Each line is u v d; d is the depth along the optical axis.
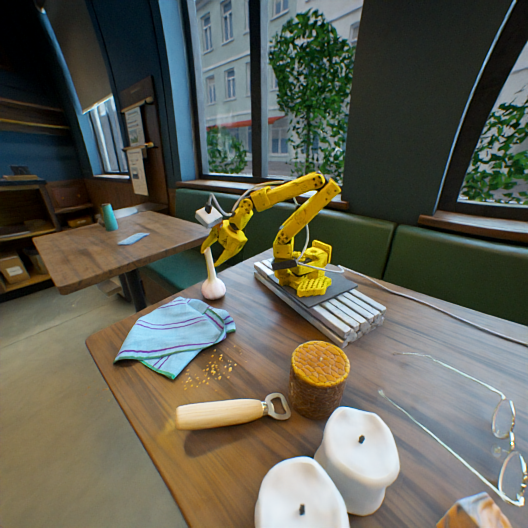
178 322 0.459
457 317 0.466
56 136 3.102
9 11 2.646
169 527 0.693
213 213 0.422
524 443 0.267
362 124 0.792
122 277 1.701
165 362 0.376
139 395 0.325
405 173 0.761
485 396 0.314
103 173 3.179
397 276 0.789
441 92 0.627
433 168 0.702
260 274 0.626
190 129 1.574
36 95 2.877
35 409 1.027
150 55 1.410
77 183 3.446
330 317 0.426
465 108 0.616
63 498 0.763
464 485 0.231
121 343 0.419
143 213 1.355
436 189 0.717
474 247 0.631
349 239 0.880
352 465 0.189
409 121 0.698
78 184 3.460
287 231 0.427
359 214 0.924
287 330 0.457
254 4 1.018
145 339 0.406
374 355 0.392
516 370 0.353
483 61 0.567
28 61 2.781
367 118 0.774
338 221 0.894
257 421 0.295
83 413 1.008
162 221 1.175
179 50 1.346
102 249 0.850
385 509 0.214
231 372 0.368
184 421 0.255
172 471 0.241
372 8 0.663
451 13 0.577
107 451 0.874
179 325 0.451
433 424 0.282
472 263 0.640
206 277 1.246
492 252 0.607
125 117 1.882
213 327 0.435
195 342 0.409
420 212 0.773
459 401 0.308
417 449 0.257
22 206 2.037
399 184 0.786
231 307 0.526
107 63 1.803
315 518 0.165
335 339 0.417
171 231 1.021
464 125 0.718
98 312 1.703
